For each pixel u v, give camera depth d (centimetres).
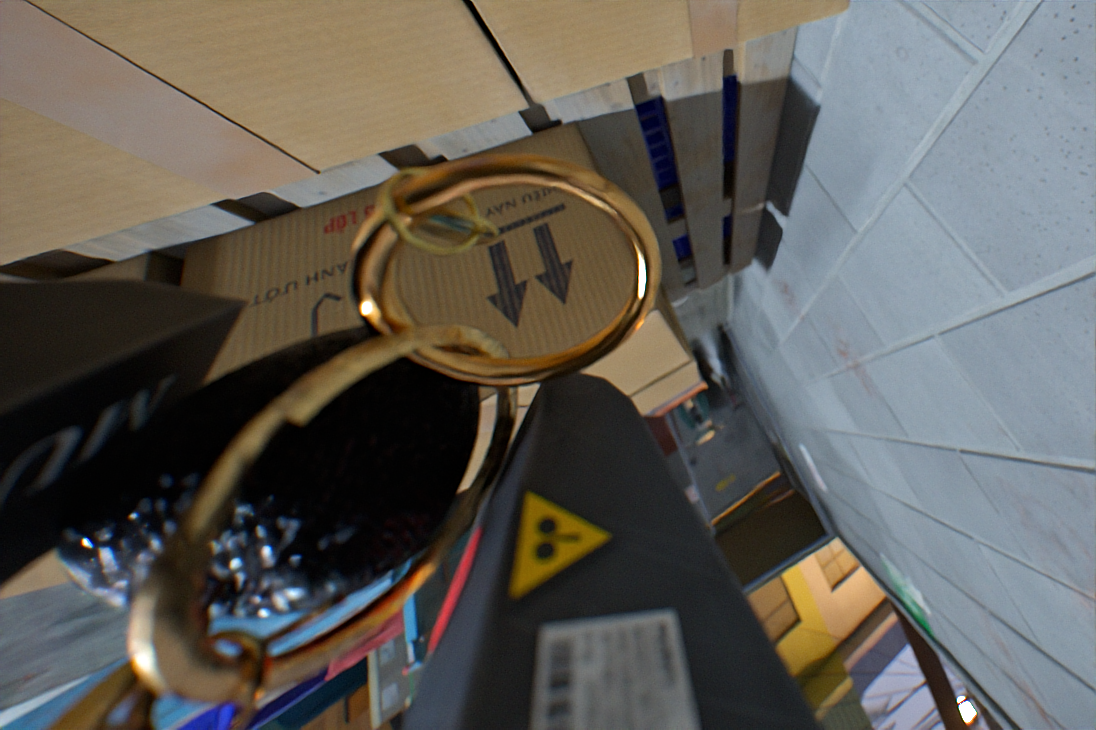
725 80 79.0
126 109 20.0
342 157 27.5
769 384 274.8
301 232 40.1
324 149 26.5
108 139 20.5
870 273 72.4
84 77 18.4
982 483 67.3
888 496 123.3
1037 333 43.3
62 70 17.9
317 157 26.7
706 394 654.7
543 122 51.1
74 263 36.3
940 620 128.3
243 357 33.8
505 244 41.5
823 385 138.5
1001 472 60.7
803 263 103.5
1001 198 40.2
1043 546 58.8
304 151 25.9
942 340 60.5
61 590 169.1
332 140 26.3
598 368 45.5
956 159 43.3
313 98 23.9
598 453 5.1
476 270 39.7
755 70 62.3
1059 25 29.3
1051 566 59.1
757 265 154.2
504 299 38.5
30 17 16.4
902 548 133.8
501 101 30.4
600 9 28.9
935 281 55.8
